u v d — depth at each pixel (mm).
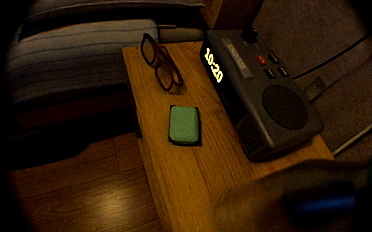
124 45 390
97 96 525
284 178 118
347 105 322
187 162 254
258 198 137
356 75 286
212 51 304
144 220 672
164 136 267
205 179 248
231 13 438
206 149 271
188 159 257
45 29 324
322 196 88
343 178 84
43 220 580
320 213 86
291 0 364
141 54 340
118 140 807
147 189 732
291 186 107
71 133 773
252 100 248
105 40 370
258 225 131
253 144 249
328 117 366
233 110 280
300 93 280
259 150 240
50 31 327
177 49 368
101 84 466
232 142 286
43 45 323
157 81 315
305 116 255
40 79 376
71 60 365
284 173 124
